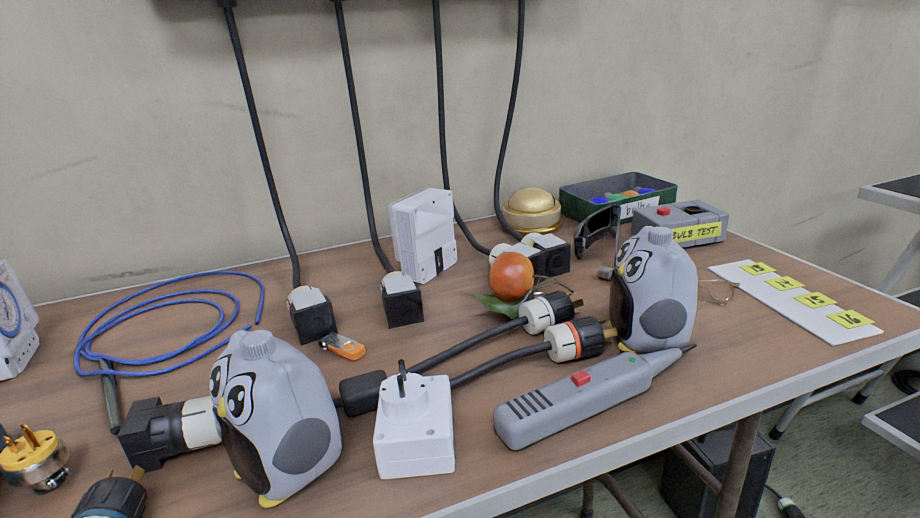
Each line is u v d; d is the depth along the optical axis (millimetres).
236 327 582
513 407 391
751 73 960
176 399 471
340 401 436
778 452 1347
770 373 454
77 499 374
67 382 506
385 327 562
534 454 386
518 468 375
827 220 1228
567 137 868
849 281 592
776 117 1029
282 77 671
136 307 638
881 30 1039
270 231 747
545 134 850
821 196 1183
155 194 672
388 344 532
